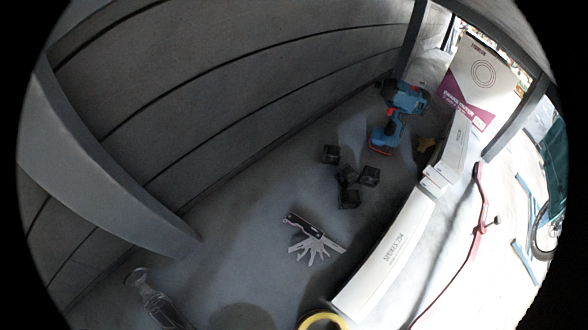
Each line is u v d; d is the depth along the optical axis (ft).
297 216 1.224
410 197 1.235
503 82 1.244
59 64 0.219
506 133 1.204
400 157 1.580
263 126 1.318
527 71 0.911
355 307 0.846
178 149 0.909
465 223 1.203
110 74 0.425
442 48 3.919
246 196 1.347
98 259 0.747
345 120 1.808
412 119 1.892
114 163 0.495
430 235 1.175
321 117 1.817
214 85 0.834
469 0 0.541
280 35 0.884
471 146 1.731
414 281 0.993
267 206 1.311
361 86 2.064
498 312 1.345
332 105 1.853
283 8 0.762
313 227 1.184
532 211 2.309
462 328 1.475
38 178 0.177
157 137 0.767
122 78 0.476
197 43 0.624
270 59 0.964
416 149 1.643
